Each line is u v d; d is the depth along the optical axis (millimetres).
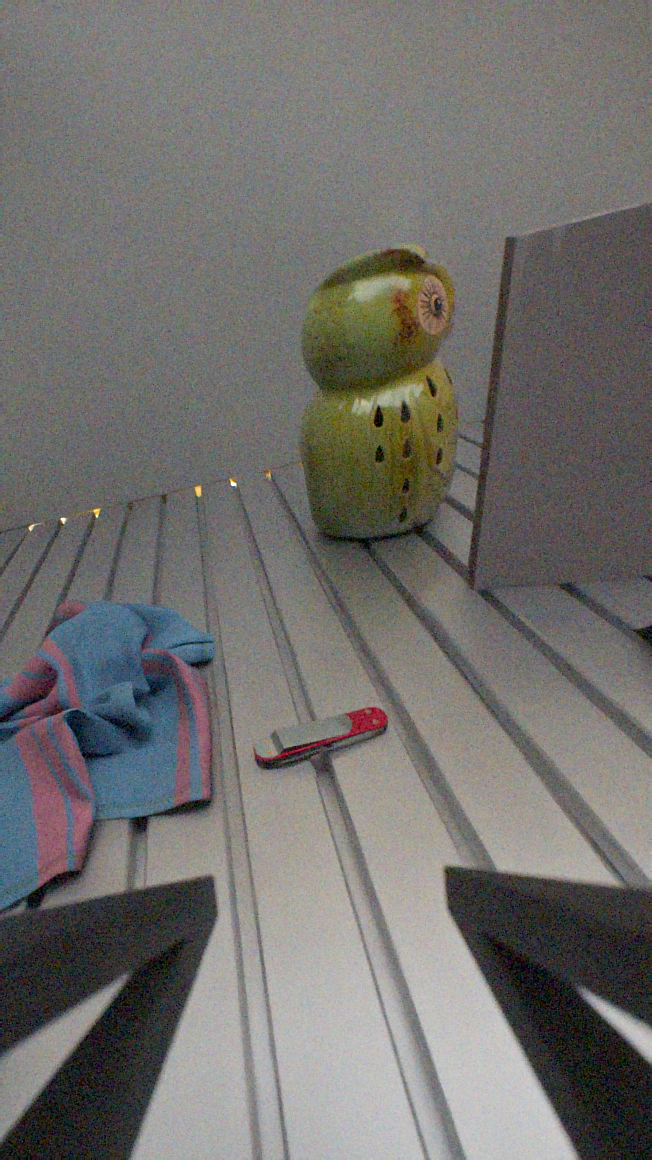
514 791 229
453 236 562
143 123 497
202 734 275
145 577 499
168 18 459
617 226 237
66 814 263
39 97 483
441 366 399
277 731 274
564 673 294
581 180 541
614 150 528
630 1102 64
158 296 579
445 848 214
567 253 246
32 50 465
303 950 194
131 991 93
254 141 509
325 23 466
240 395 644
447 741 260
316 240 557
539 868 200
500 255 575
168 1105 165
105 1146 70
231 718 309
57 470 684
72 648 330
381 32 471
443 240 564
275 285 579
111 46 467
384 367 379
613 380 273
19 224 535
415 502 428
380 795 242
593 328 262
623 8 471
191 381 631
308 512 546
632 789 218
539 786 228
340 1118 154
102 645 330
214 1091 165
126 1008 89
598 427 288
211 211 538
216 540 537
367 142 514
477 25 472
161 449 676
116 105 489
